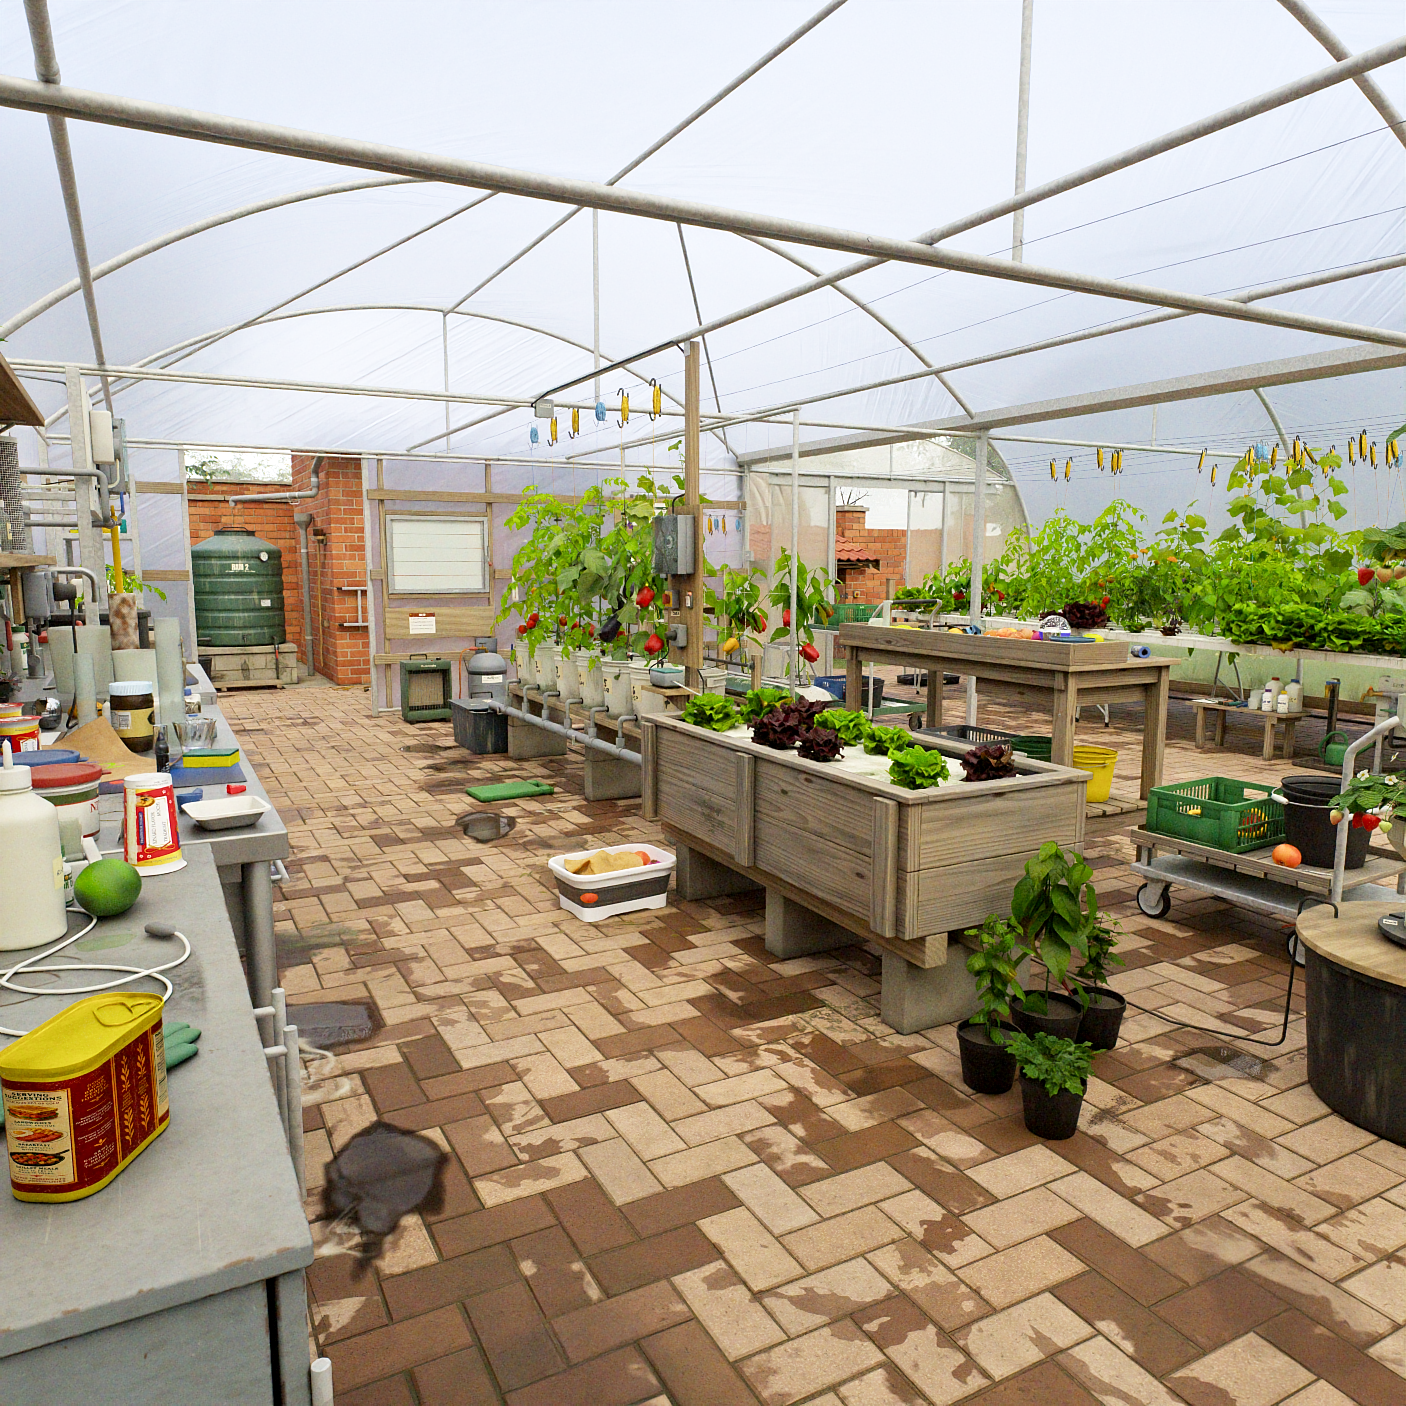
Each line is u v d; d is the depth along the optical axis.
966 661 4.225
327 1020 2.756
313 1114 2.291
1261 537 7.111
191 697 2.370
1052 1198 1.995
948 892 2.560
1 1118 0.652
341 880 3.965
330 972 3.084
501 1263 1.810
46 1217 0.577
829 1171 2.083
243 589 9.892
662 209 2.355
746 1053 2.582
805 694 5.311
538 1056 2.565
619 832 4.673
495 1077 2.459
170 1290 0.527
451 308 7.726
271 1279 0.580
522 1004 2.860
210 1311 0.544
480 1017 2.783
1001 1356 1.599
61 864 1.000
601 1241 1.867
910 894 2.502
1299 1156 2.144
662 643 4.731
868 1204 1.982
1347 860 3.178
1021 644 3.902
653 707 4.736
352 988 2.967
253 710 8.417
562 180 2.233
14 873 0.957
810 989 2.969
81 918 1.058
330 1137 2.206
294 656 10.164
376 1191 2.011
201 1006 0.850
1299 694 6.312
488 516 8.294
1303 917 2.454
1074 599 8.667
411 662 7.667
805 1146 2.177
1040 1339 1.634
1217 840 3.344
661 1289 1.745
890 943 2.671
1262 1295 1.733
